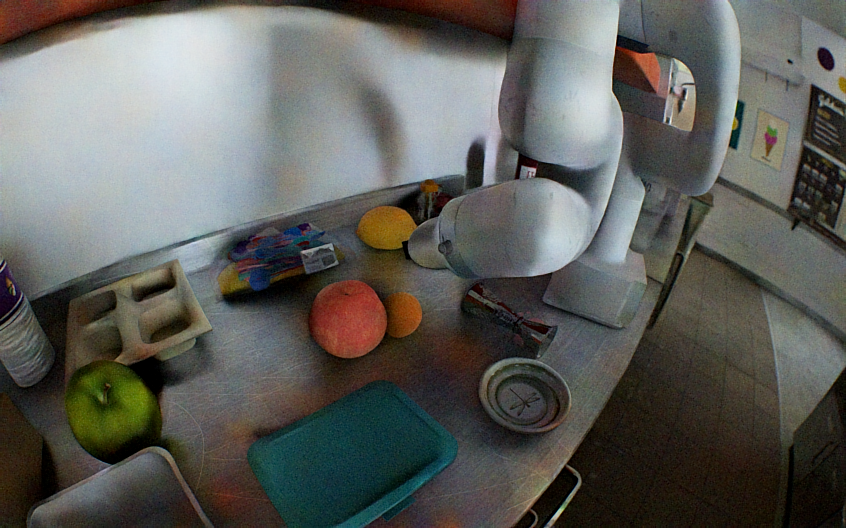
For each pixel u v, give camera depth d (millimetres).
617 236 392
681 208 1010
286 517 191
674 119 2785
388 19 537
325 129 566
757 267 2334
